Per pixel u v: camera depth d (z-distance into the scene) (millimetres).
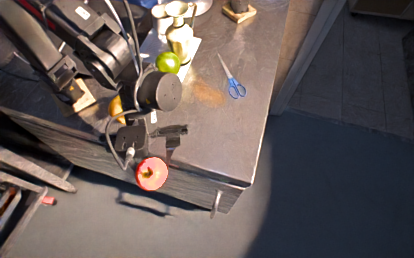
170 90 369
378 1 2043
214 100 669
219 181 676
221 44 779
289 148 1546
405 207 1376
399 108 1716
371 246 1273
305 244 1272
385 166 1497
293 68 1251
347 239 1287
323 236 1293
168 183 879
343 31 2114
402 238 1295
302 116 1668
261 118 644
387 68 1905
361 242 1281
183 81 701
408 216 1352
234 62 741
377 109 1708
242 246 1263
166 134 460
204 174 660
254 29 818
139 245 1256
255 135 619
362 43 2041
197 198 957
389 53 1988
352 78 1846
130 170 888
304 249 1260
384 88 1804
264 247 1262
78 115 638
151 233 1286
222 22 833
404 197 1404
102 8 798
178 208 1353
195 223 1315
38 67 500
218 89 689
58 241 1258
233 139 612
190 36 640
